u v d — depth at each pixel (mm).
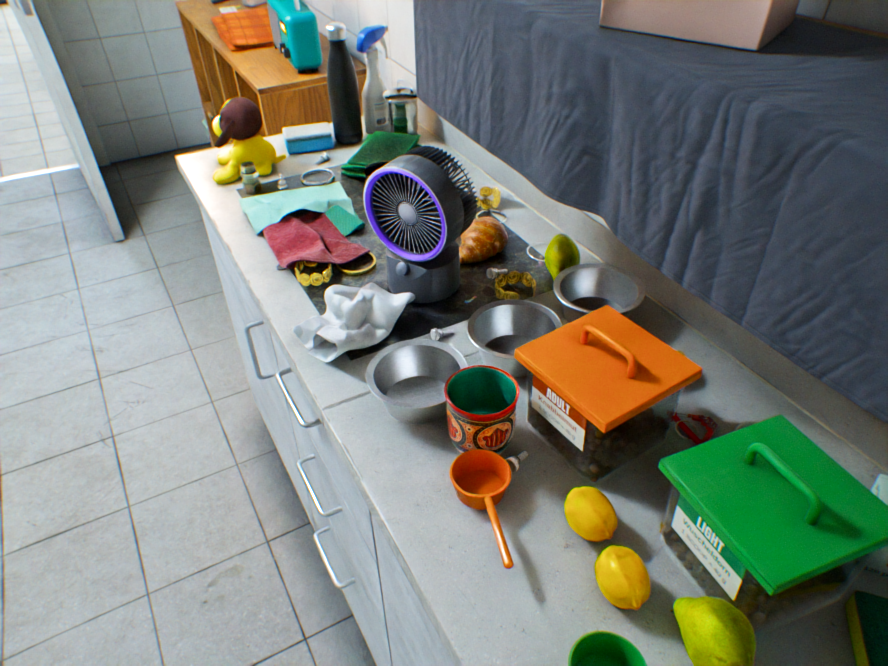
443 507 843
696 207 687
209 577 1786
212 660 1621
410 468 891
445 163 1059
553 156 858
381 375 983
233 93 2323
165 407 2267
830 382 614
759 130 598
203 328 2585
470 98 1012
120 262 2947
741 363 1030
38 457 2115
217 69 2269
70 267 2924
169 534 1889
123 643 1660
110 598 1750
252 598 1738
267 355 1483
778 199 603
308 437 1325
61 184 3513
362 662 1608
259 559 1822
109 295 2762
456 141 1610
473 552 794
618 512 833
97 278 2856
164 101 3647
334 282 1219
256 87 1865
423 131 1720
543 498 850
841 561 641
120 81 3501
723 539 665
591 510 776
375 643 1401
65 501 1985
